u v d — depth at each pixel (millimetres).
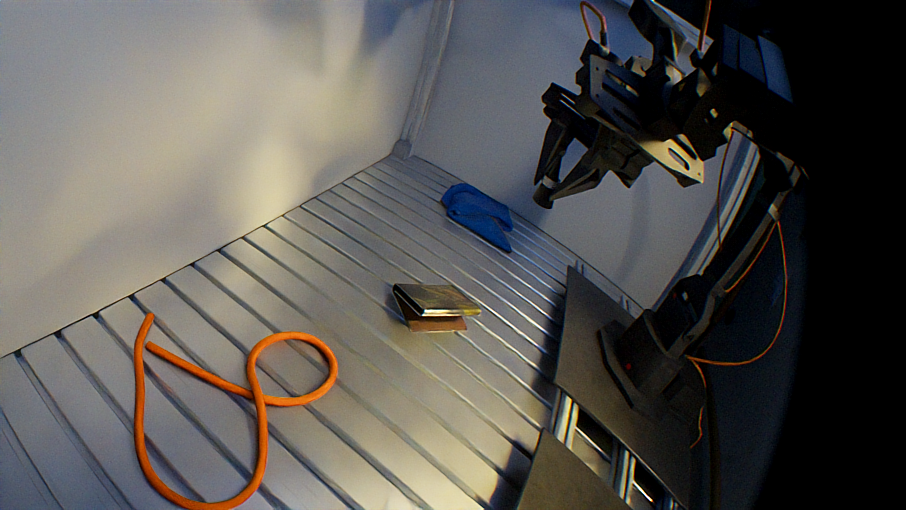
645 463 171
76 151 349
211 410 382
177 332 462
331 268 548
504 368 383
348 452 332
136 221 444
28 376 413
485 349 410
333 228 623
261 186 563
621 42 326
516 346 405
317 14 439
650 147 120
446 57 709
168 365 426
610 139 163
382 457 322
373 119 703
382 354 423
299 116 531
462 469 292
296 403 375
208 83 397
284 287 518
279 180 586
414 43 669
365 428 351
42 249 385
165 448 350
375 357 421
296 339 449
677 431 168
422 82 761
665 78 92
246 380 408
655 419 201
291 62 458
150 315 470
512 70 582
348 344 440
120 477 327
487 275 525
